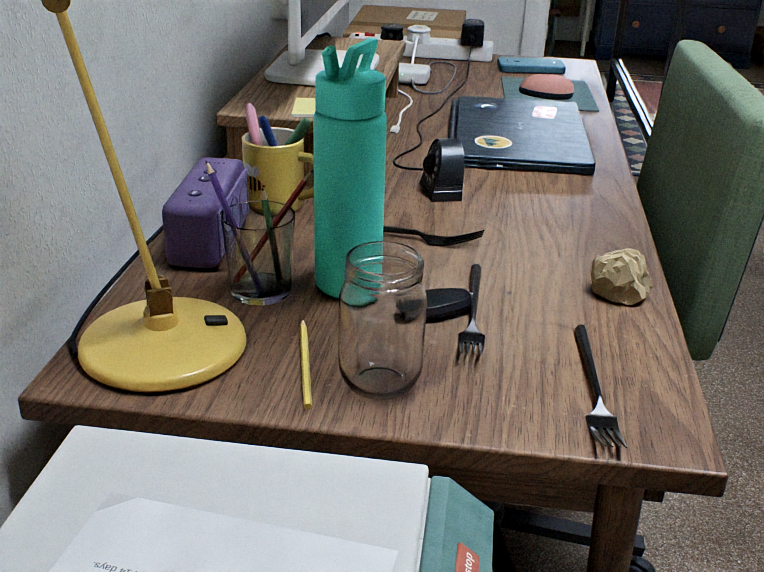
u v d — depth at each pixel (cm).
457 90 169.1
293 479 64.4
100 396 78.8
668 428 77.2
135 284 97.3
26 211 82.9
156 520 60.2
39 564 56.4
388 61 147.4
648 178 138.7
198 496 62.5
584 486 81.8
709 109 115.2
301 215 115.1
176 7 116.6
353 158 86.9
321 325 90.8
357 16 228.0
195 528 59.6
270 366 83.8
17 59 79.0
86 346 82.7
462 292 93.7
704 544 167.5
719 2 479.9
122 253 106.3
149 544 58.2
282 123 118.9
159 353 81.2
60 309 91.6
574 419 77.9
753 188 103.5
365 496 63.0
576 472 73.8
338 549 58.4
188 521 60.2
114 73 99.4
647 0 484.5
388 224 113.5
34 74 82.1
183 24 119.8
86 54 92.2
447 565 59.3
